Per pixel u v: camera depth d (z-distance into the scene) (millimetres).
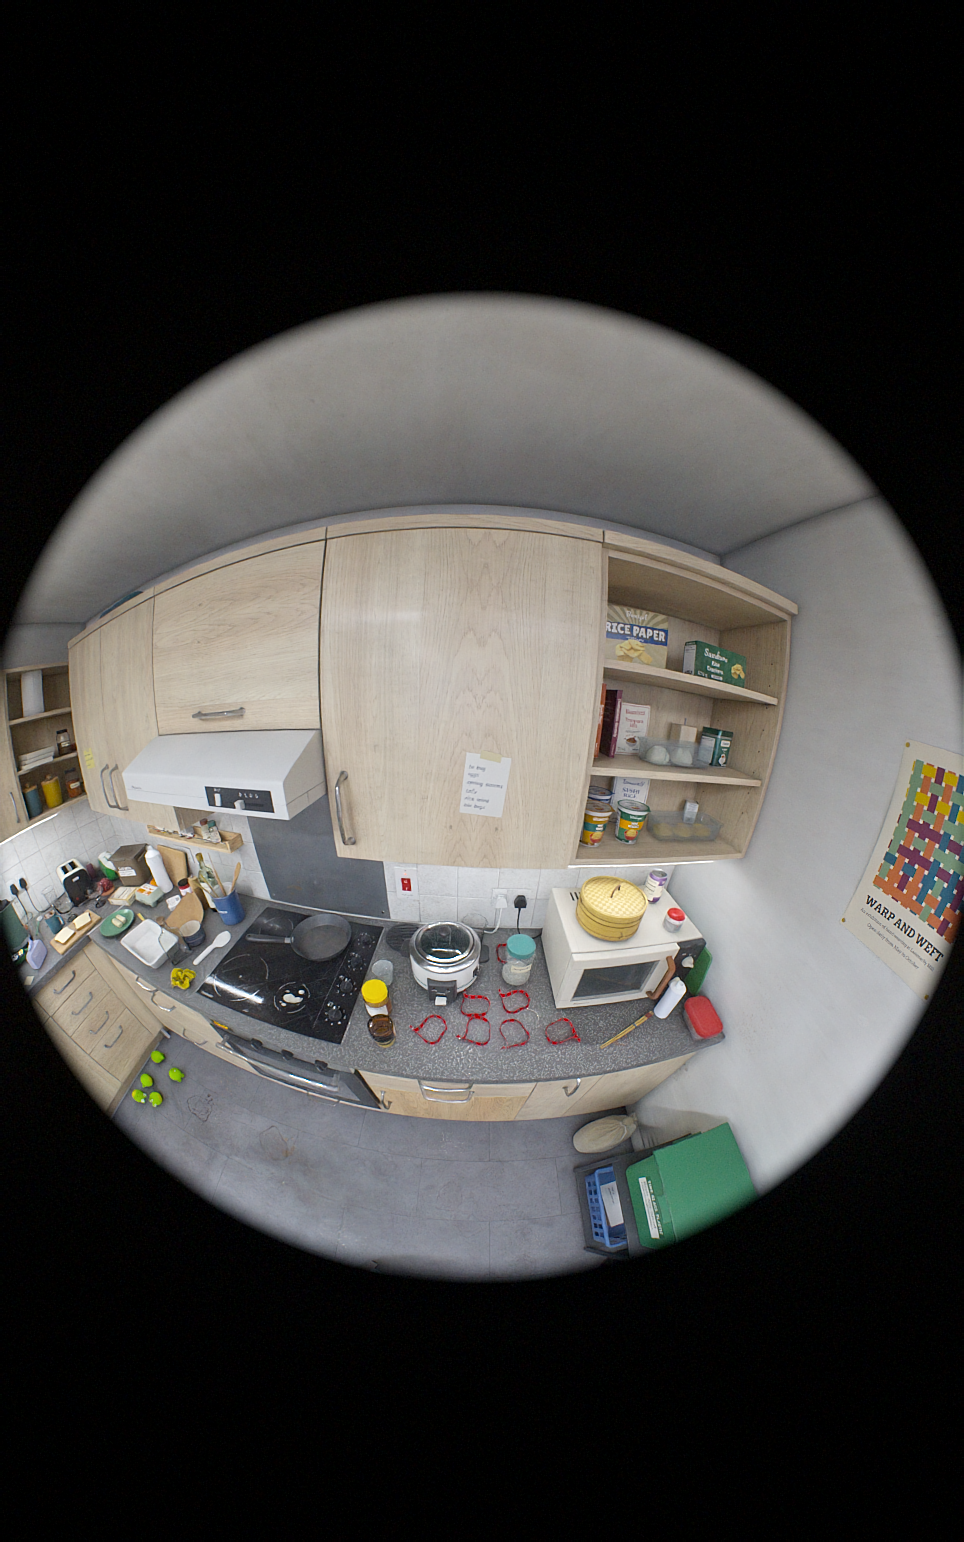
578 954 700
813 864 444
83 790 770
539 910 1104
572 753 580
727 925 707
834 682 380
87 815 857
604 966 692
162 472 209
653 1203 224
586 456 410
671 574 478
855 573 237
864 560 198
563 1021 722
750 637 620
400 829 636
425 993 812
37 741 485
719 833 793
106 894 781
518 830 634
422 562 464
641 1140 659
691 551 682
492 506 671
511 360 176
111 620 435
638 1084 717
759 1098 329
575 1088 590
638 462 387
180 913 880
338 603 486
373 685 540
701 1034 556
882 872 253
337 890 1086
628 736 787
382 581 475
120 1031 523
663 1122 617
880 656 243
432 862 662
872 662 267
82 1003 381
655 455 347
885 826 261
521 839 641
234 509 481
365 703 551
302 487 487
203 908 947
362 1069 556
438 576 474
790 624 474
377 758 586
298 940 922
